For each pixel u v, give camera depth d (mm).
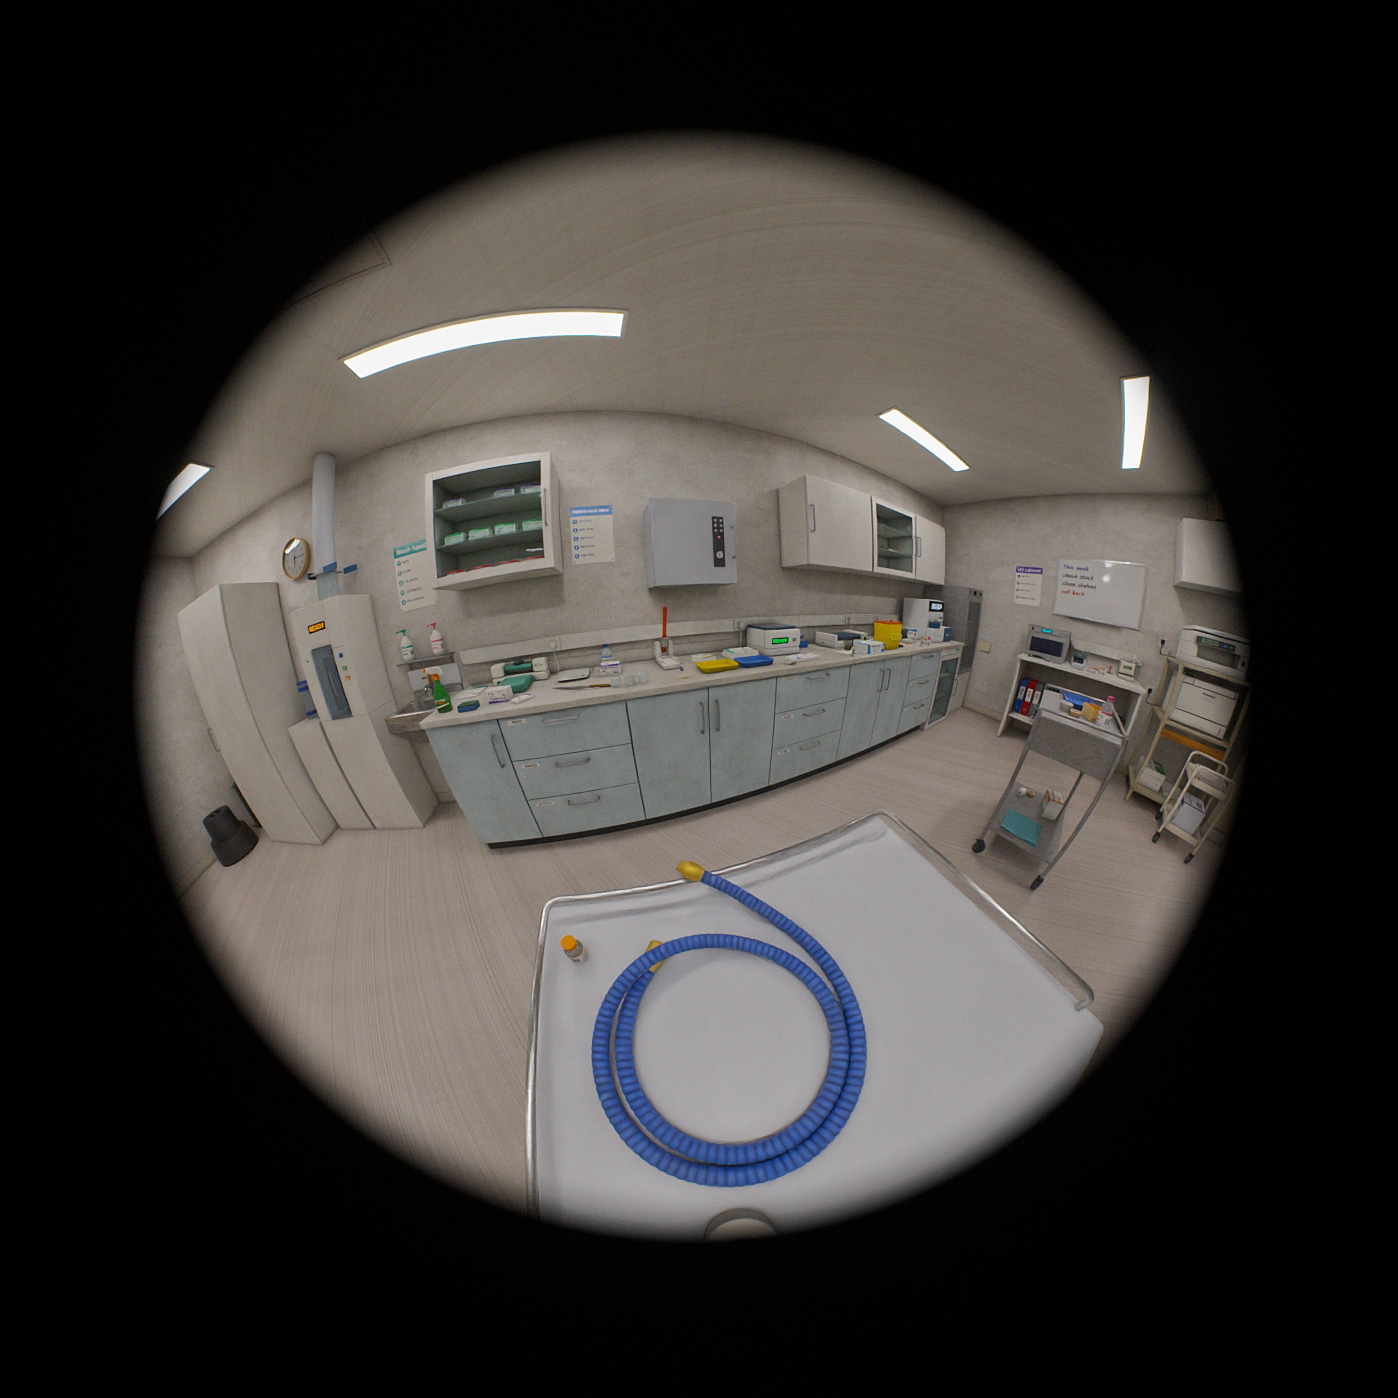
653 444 1387
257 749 552
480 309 336
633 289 433
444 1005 431
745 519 1721
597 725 1210
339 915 535
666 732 1330
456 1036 344
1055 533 1222
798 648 1752
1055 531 1215
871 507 1652
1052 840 634
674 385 1058
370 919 612
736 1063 119
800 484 1485
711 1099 88
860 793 1627
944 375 610
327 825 952
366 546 964
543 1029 137
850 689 1672
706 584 1540
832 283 349
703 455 1498
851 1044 111
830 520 1565
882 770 1818
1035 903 539
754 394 1133
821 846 371
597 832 1450
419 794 1354
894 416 1072
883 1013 133
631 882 1156
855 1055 99
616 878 1175
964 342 375
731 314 573
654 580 1434
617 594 1624
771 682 1441
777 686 1462
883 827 380
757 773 1608
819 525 1552
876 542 1739
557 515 1283
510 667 1387
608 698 1171
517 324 463
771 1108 75
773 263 315
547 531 1121
